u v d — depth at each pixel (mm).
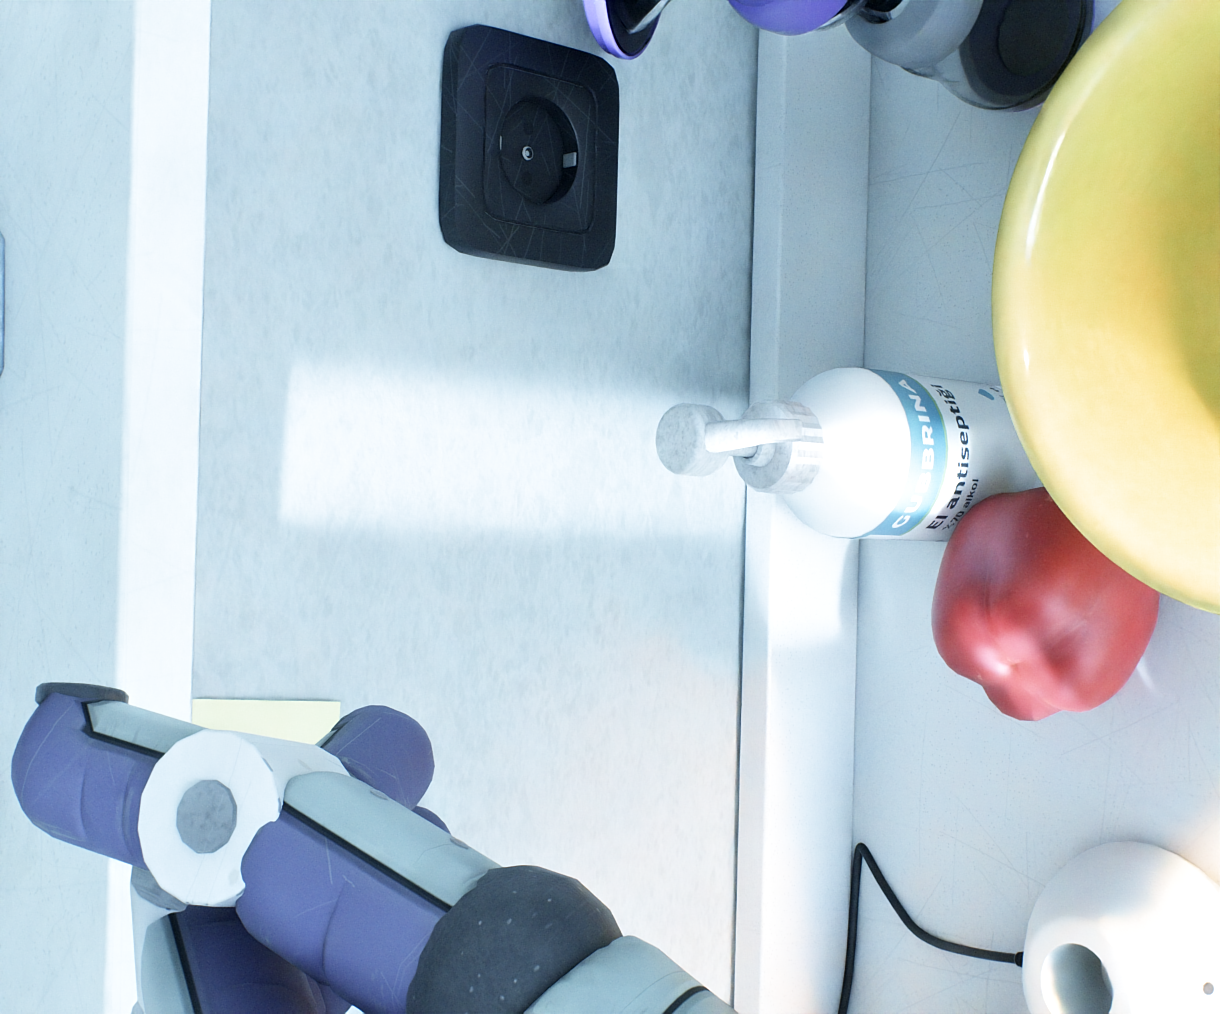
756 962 782
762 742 783
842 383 688
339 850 173
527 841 717
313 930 172
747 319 799
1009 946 755
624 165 749
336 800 176
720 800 790
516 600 712
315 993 222
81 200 376
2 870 395
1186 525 612
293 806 176
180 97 367
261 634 635
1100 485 625
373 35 665
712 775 786
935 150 797
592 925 168
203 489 619
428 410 683
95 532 366
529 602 716
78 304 375
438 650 687
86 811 186
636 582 755
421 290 680
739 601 797
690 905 778
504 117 692
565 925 165
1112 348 654
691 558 777
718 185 786
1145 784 710
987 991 763
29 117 396
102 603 363
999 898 760
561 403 727
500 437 706
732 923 795
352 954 170
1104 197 648
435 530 685
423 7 680
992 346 771
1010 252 646
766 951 781
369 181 664
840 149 810
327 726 650
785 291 786
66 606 375
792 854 792
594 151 724
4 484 400
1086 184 645
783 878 788
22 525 393
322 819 175
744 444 625
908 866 796
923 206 801
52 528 381
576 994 160
